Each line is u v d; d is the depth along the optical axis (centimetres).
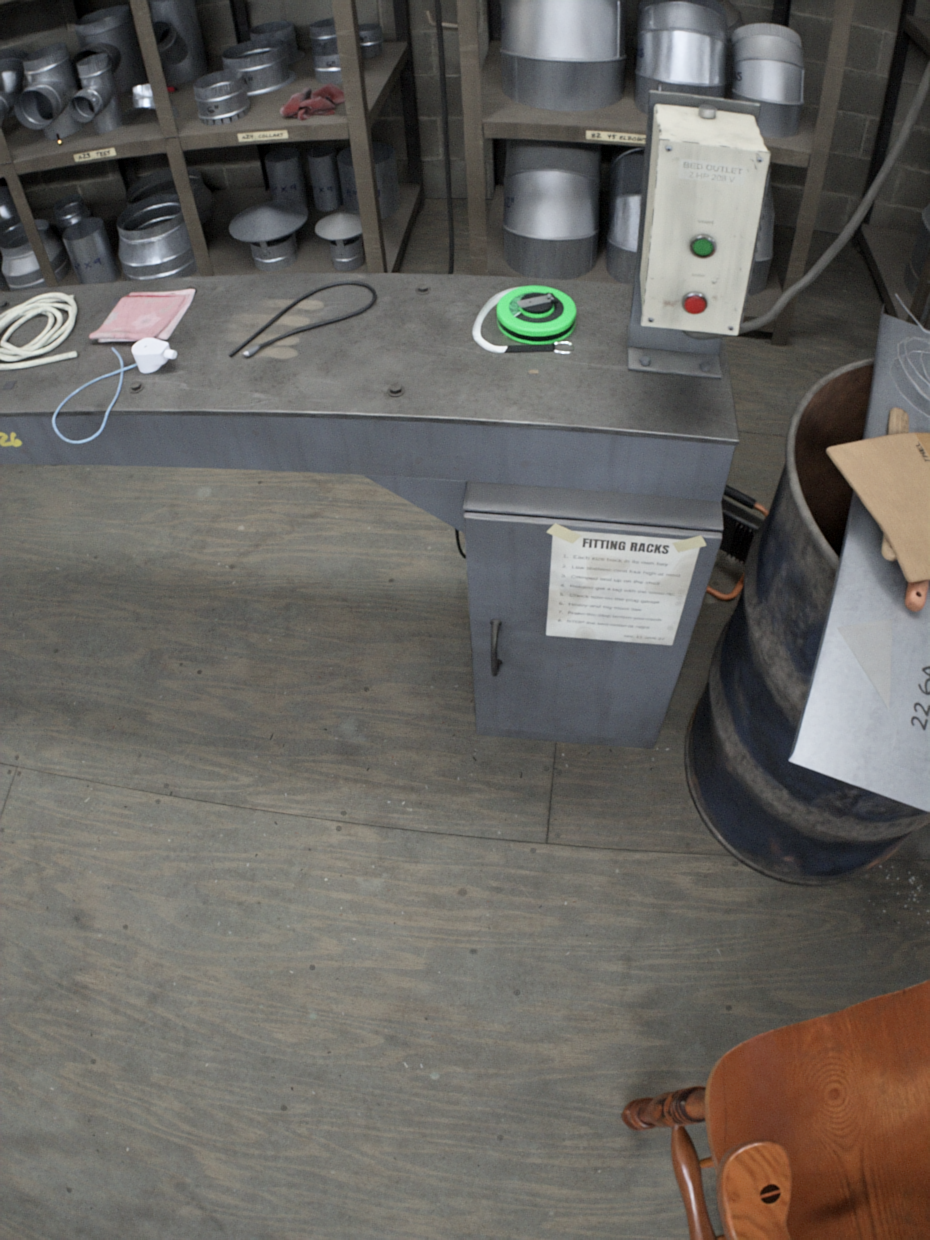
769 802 142.3
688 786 176.2
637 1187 130.7
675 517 124.1
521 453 123.6
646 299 103.8
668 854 168.7
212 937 163.8
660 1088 141.6
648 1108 120.5
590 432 116.6
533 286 130.7
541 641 150.9
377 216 240.8
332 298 136.4
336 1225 129.5
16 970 159.2
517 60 206.3
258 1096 144.8
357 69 200.3
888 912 156.2
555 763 182.1
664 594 134.8
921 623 93.7
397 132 293.0
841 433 133.2
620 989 153.7
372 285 137.8
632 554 128.0
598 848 170.7
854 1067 97.6
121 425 129.1
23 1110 141.3
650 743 180.2
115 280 281.8
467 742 186.2
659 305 104.2
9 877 171.6
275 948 162.2
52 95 216.4
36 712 195.7
